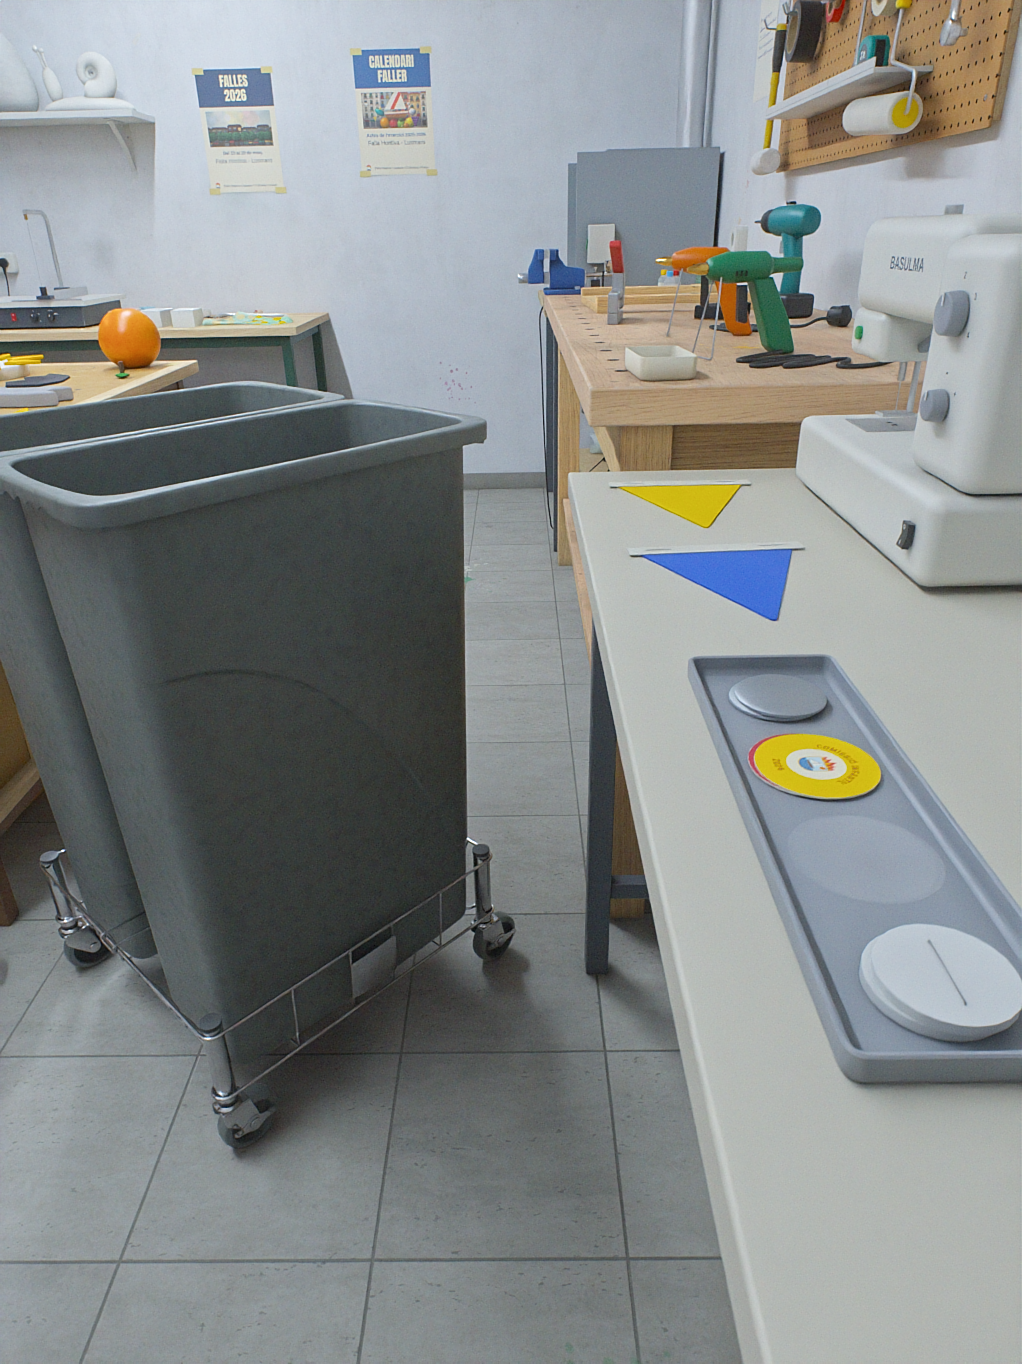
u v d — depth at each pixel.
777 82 2.227
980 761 0.526
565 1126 1.221
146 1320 1.013
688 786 0.508
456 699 1.233
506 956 1.508
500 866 1.722
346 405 1.230
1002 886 0.403
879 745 0.534
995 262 0.659
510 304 3.883
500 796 1.935
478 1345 0.983
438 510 1.098
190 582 0.888
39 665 1.121
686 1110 1.239
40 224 3.757
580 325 1.884
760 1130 0.315
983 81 1.332
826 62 1.996
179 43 3.476
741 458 1.248
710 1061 0.341
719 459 1.249
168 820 0.993
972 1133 0.312
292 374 3.416
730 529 0.935
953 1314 0.260
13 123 3.509
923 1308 0.262
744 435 1.234
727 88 3.012
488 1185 1.148
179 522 0.860
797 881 0.429
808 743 0.536
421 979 1.466
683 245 3.174
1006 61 1.294
